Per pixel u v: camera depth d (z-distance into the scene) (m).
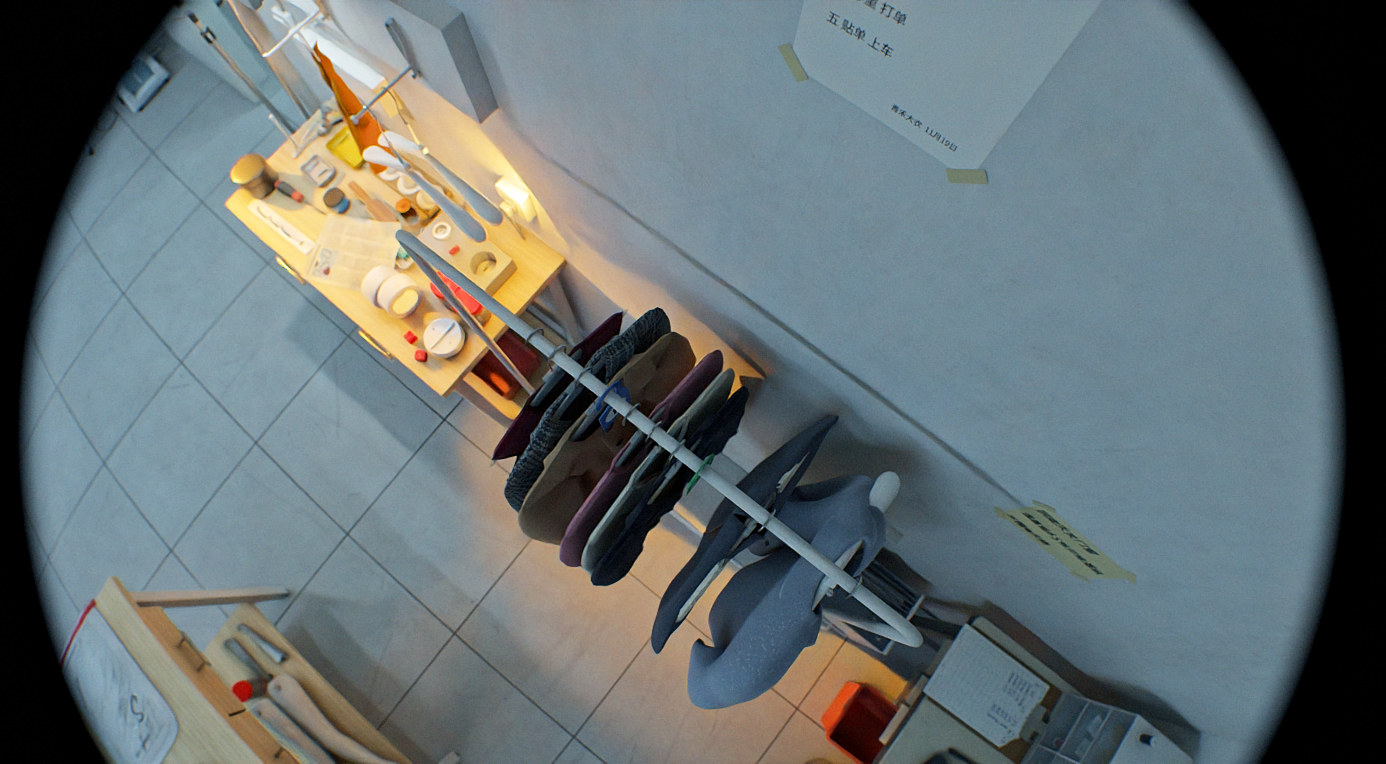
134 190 2.566
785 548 1.491
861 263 0.739
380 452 2.303
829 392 1.139
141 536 2.208
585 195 1.137
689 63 0.636
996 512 1.066
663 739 2.097
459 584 2.202
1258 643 0.755
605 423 0.902
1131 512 0.760
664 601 1.177
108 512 2.224
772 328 1.073
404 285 1.437
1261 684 0.831
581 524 1.022
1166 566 0.798
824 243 0.756
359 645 2.145
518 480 1.034
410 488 2.275
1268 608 0.676
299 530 2.231
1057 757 1.311
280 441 2.306
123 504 2.234
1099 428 0.673
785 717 2.119
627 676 2.142
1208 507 0.632
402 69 1.057
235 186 2.562
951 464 1.037
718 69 0.615
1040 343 0.631
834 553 0.908
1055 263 0.527
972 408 0.840
